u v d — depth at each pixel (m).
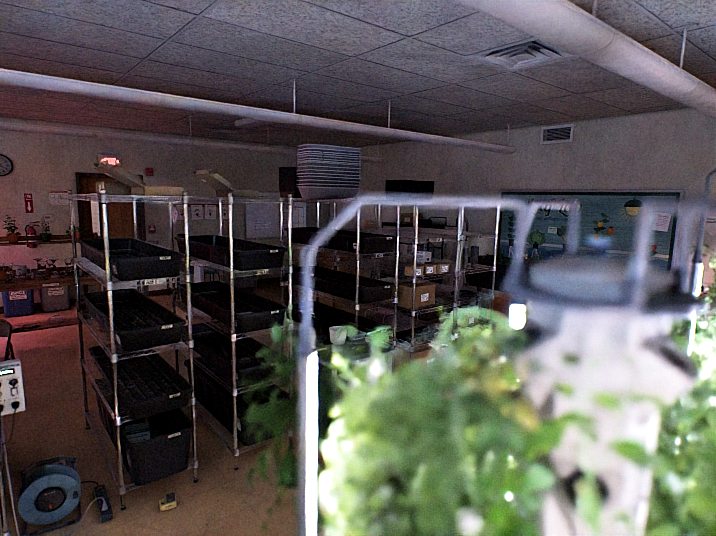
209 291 4.072
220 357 3.254
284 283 4.493
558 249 6.445
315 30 3.003
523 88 4.434
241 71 4.029
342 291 3.853
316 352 0.898
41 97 5.312
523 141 6.742
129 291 3.706
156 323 3.177
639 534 0.434
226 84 4.511
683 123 5.201
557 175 6.386
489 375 0.616
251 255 2.973
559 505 0.655
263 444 3.228
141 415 2.611
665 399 0.612
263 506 2.752
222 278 4.129
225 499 2.809
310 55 3.533
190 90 4.802
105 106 5.785
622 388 0.619
